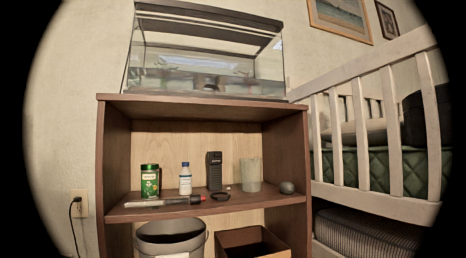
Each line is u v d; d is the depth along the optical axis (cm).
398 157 44.2
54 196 63.6
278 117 77.5
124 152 63.6
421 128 42.4
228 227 82.9
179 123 80.7
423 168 40.7
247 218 86.1
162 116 68.9
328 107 111.5
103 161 43.4
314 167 74.9
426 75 37.1
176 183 77.8
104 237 41.0
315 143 74.6
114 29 77.4
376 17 141.8
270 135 84.2
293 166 67.6
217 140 85.3
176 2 55.5
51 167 64.4
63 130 67.4
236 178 86.4
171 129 79.4
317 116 74.5
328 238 74.8
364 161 53.9
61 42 69.2
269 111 64.1
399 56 43.0
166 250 49.1
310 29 113.8
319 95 104.0
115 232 49.5
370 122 70.5
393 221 63.5
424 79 37.7
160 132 77.8
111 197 48.3
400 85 141.6
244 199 58.7
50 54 67.2
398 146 44.3
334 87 65.7
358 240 61.1
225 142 86.4
